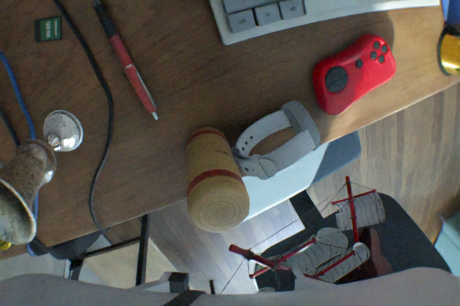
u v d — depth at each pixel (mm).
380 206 203
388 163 1358
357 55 235
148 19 209
